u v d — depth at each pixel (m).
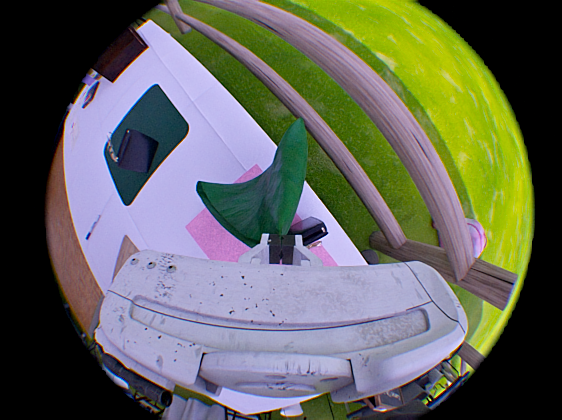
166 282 0.077
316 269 0.098
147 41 0.316
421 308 0.068
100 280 0.357
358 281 0.089
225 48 0.735
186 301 0.070
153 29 0.309
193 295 0.074
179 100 0.352
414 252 0.697
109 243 0.356
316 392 0.056
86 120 0.317
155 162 0.355
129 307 0.056
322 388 0.051
